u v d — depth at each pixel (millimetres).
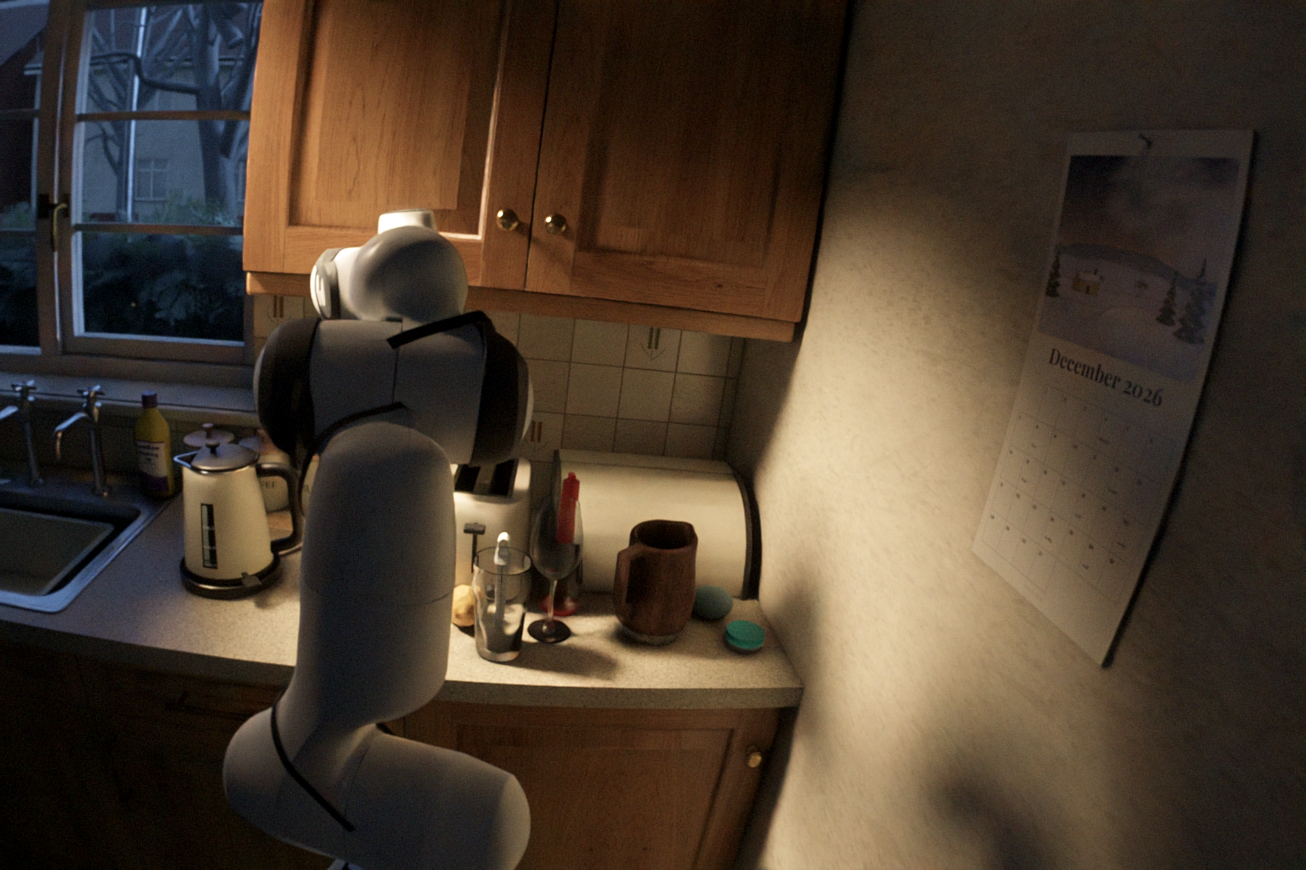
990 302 691
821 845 924
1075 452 547
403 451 446
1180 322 438
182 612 993
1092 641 500
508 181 1051
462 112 1009
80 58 1273
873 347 947
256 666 929
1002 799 581
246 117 1401
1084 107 540
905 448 847
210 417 1385
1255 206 370
